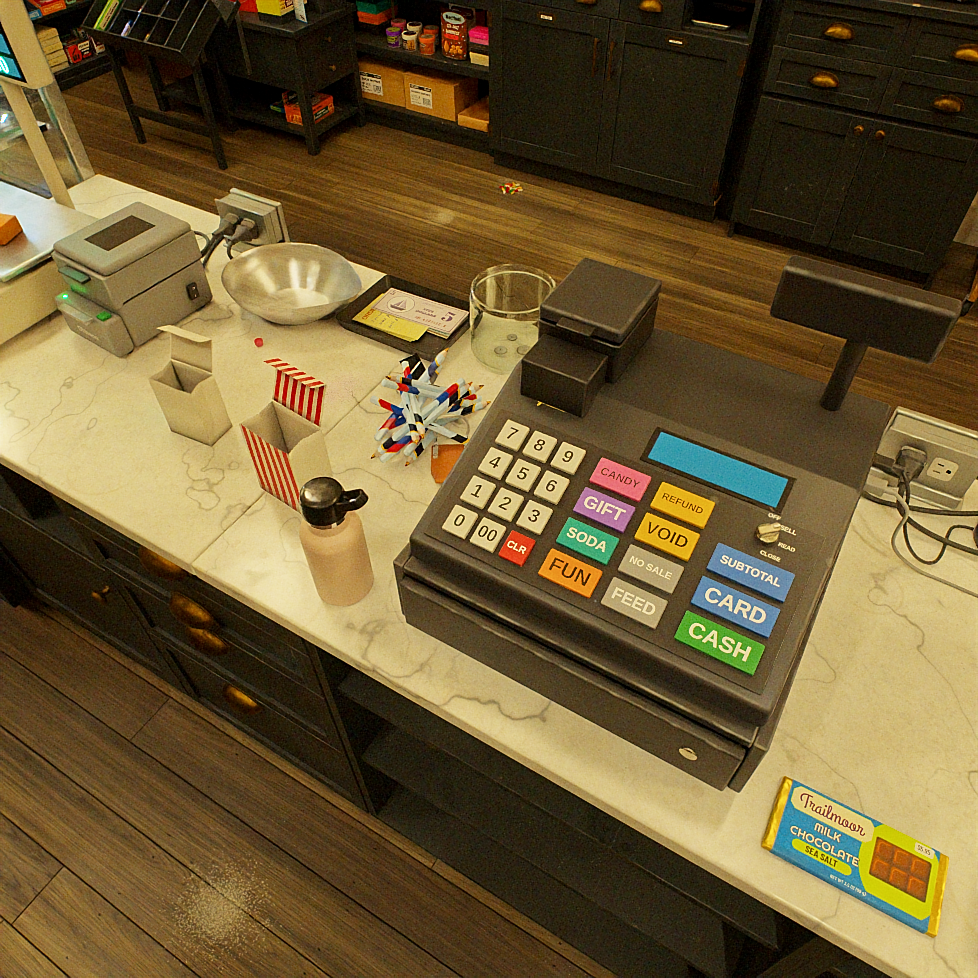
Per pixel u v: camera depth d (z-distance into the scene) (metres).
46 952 1.461
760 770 0.765
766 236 3.123
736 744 0.685
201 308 1.295
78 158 1.575
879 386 2.539
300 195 3.423
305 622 0.883
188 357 1.032
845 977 0.839
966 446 0.940
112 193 1.563
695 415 0.806
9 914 1.505
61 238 1.235
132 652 1.707
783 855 0.703
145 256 1.155
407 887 1.534
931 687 0.824
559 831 1.222
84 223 1.266
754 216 3.033
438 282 2.959
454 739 1.057
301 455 0.926
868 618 0.882
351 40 3.589
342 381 1.167
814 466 0.756
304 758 1.532
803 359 2.636
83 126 3.915
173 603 1.164
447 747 1.049
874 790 0.752
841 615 0.885
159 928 1.487
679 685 0.704
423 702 0.830
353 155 3.682
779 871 0.703
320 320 1.270
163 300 1.215
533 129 3.347
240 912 1.505
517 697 0.819
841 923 0.675
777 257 3.064
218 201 1.352
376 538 0.964
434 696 0.821
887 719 0.800
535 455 0.802
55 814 1.632
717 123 2.919
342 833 1.603
